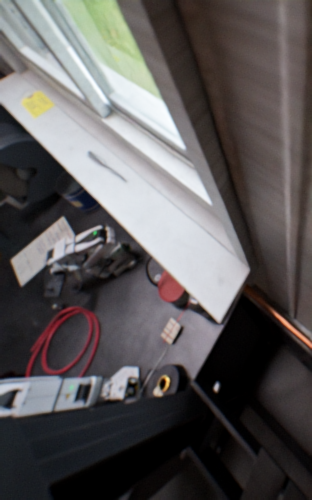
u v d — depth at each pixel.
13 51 0.714
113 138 0.581
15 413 0.483
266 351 1.465
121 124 0.551
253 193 0.234
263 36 0.107
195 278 0.401
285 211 0.213
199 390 0.653
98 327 0.783
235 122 0.169
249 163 0.197
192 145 0.191
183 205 0.475
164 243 0.436
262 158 0.178
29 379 0.552
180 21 0.131
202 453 0.616
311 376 1.434
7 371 0.738
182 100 0.152
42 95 0.683
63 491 0.293
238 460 1.265
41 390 0.524
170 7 0.124
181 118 0.170
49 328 0.788
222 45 0.127
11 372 0.694
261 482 0.546
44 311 0.823
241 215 0.294
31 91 0.696
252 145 0.175
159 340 0.762
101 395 0.635
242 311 0.944
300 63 0.100
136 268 0.885
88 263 0.755
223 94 0.156
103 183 0.512
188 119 0.163
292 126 0.129
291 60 0.102
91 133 0.593
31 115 0.639
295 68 0.104
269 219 0.253
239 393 1.020
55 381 0.549
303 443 1.287
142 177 0.519
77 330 0.788
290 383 1.421
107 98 0.561
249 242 0.353
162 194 0.492
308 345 0.473
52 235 0.969
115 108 0.581
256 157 0.183
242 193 0.245
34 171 0.943
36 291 0.858
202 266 0.411
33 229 0.988
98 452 0.278
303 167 0.150
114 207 0.480
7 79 0.734
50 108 0.651
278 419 1.341
